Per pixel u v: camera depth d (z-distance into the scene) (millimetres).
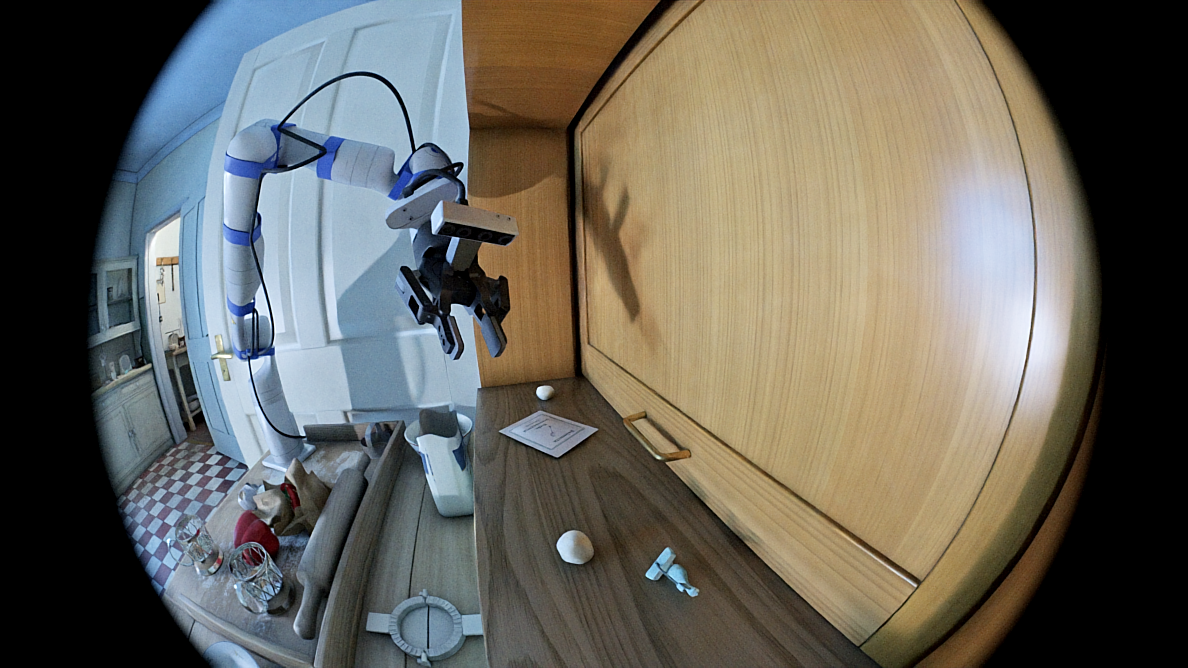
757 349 210
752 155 183
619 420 463
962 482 63
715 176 226
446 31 558
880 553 98
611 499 293
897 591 75
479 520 257
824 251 147
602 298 516
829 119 117
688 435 298
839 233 134
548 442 398
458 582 315
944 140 59
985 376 59
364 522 335
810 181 145
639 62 288
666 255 317
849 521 126
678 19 198
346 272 634
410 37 521
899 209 95
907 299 100
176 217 780
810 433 165
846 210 126
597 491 307
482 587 180
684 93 235
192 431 1219
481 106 411
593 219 519
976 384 64
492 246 560
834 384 148
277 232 530
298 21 544
